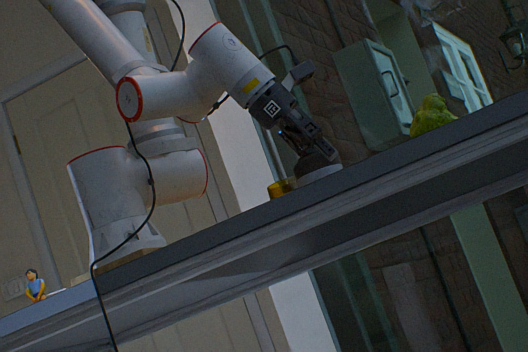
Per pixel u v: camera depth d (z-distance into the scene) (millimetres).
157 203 1902
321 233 2046
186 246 1680
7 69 4390
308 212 1598
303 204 1591
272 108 1655
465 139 1486
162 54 4052
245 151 3122
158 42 4061
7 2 4402
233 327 3897
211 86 1705
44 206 4287
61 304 1786
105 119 4186
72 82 4248
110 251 1760
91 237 1815
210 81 1696
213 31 1668
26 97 4346
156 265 1704
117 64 1713
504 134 1476
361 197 1562
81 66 4232
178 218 4019
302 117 1625
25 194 4311
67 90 4257
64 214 4252
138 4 1967
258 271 2370
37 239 4277
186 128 3997
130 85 1666
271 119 1660
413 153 1517
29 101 4338
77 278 1787
